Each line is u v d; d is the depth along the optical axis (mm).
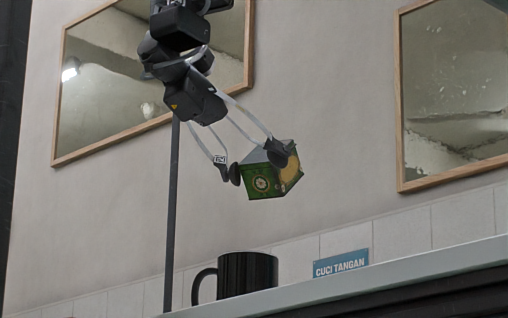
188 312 1460
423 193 3212
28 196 4714
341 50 3596
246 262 1560
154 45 1700
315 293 1309
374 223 3308
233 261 1565
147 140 4216
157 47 1700
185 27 1668
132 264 4094
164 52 1708
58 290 4388
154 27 1683
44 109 4796
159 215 4052
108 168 4352
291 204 3584
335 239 3403
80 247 4354
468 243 1173
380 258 3258
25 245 4637
